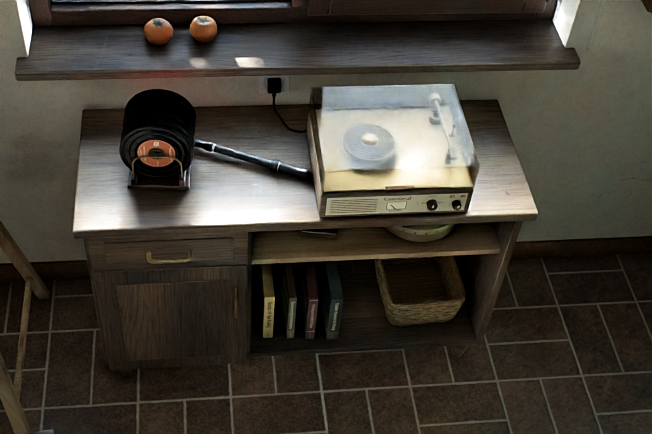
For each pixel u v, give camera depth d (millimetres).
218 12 2502
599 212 3088
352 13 2523
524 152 2841
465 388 2851
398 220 2321
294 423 2736
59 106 2519
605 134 2821
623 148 2874
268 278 2684
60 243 2921
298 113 2551
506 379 2882
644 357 2968
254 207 2312
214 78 2505
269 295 2644
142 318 2521
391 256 2527
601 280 3167
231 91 2544
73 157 2661
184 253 2344
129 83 2487
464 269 2922
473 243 2562
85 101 2516
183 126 2269
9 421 2684
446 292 2923
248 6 2507
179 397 2770
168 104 2274
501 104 2685
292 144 2469
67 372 2803
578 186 2982
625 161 2919
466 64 2485
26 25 2386
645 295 3135
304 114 2550
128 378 2802
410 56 2488
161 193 2325
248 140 2469
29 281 2820
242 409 2756
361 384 2838
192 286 2443
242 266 2412
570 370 2918
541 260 3210
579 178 2954
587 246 3196
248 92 2553
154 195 2319
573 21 2492
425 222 2338
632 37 2554
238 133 2485
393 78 2571
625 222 3141
